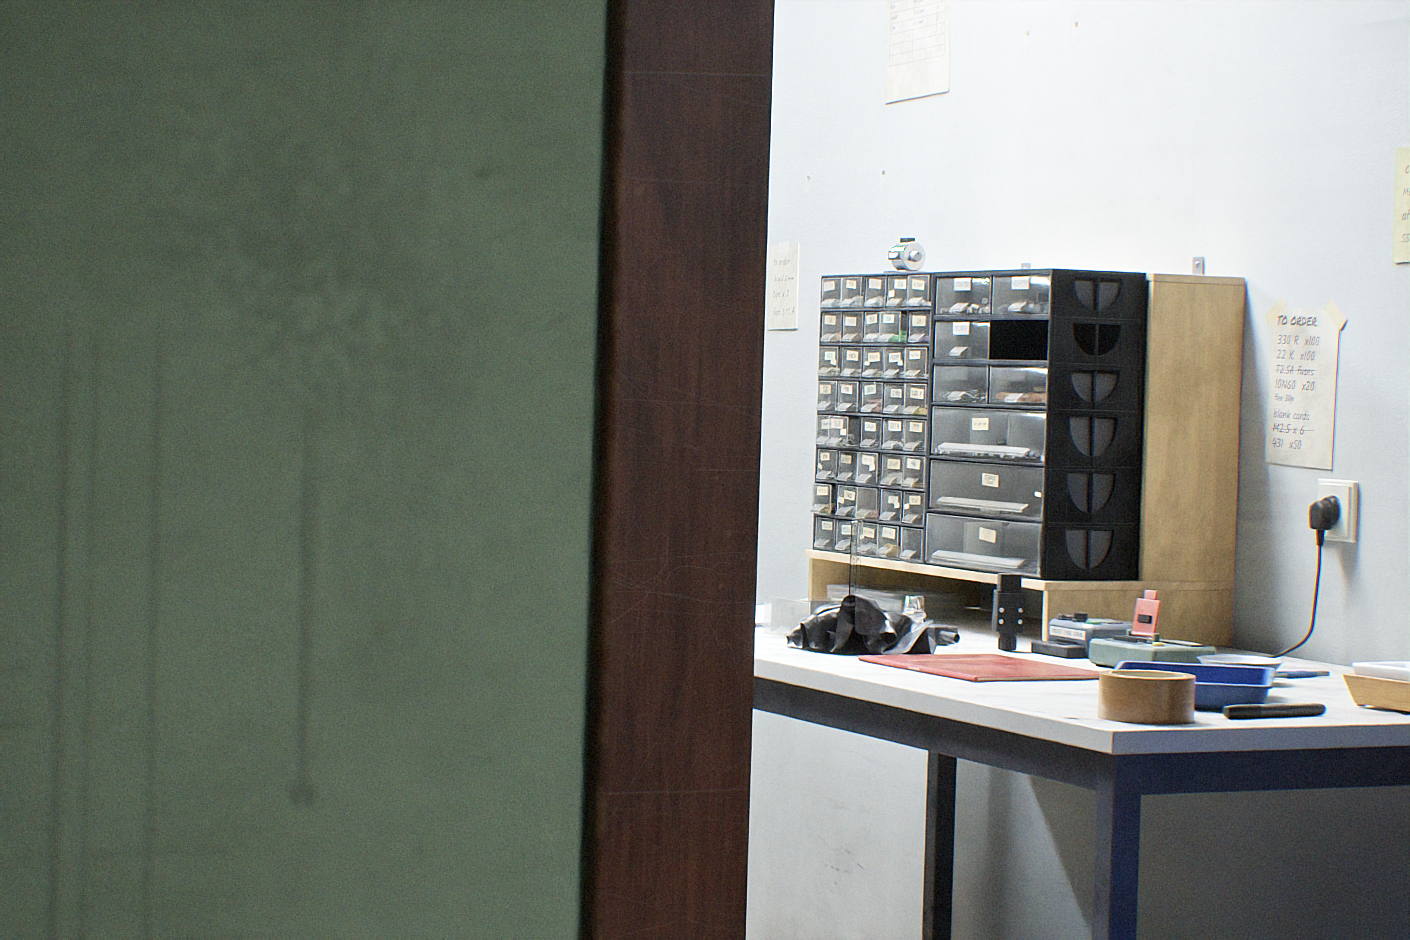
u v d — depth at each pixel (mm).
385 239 1166
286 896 1159
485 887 1193
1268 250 4343
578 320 1201
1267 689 3496
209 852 1146
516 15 1185
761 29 1216
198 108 1133
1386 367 4109
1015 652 4194
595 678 1203
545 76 1191
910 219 5230
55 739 1120
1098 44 4731
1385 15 4122
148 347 1129
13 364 1108
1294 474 4282
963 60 5084
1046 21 4862
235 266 1141
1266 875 4326
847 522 4815
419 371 1174
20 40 1104
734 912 1226
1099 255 4720
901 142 5261
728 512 1218
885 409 4683
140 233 1126
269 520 1151
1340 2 4207
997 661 3966
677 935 1216
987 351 4462
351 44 1157
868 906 5323
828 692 3913
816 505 4860
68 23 1112
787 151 5629
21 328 1109
